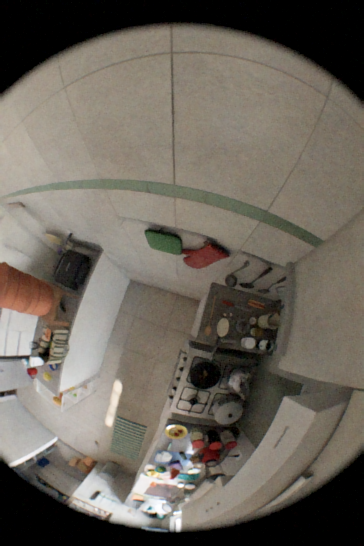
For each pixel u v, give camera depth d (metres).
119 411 1.449
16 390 1.240
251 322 1.009
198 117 0.200
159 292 2.011
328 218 0.285
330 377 0.190
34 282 0.637
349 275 0.234
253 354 1.158
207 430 0.751
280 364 0.434
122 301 1.969
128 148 0.313
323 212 0.280
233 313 1.062
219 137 0.236
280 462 0.076
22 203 0.698
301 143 0.158
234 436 0.687
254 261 0.685
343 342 0.199
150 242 0.774
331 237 0.325
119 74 0.086
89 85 0.096
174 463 0.578
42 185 0.496
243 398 0.728
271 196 0.336
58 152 0.309
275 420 0.186
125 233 0.822
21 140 0.185
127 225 0.733
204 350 1.059
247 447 0.496
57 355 0.828
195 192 0.428
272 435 0.159
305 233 0.390
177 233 0.682
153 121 0.226
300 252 0.485
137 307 1.946
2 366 0.810
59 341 0.857
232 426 0.780
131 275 1.785
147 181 0.432
